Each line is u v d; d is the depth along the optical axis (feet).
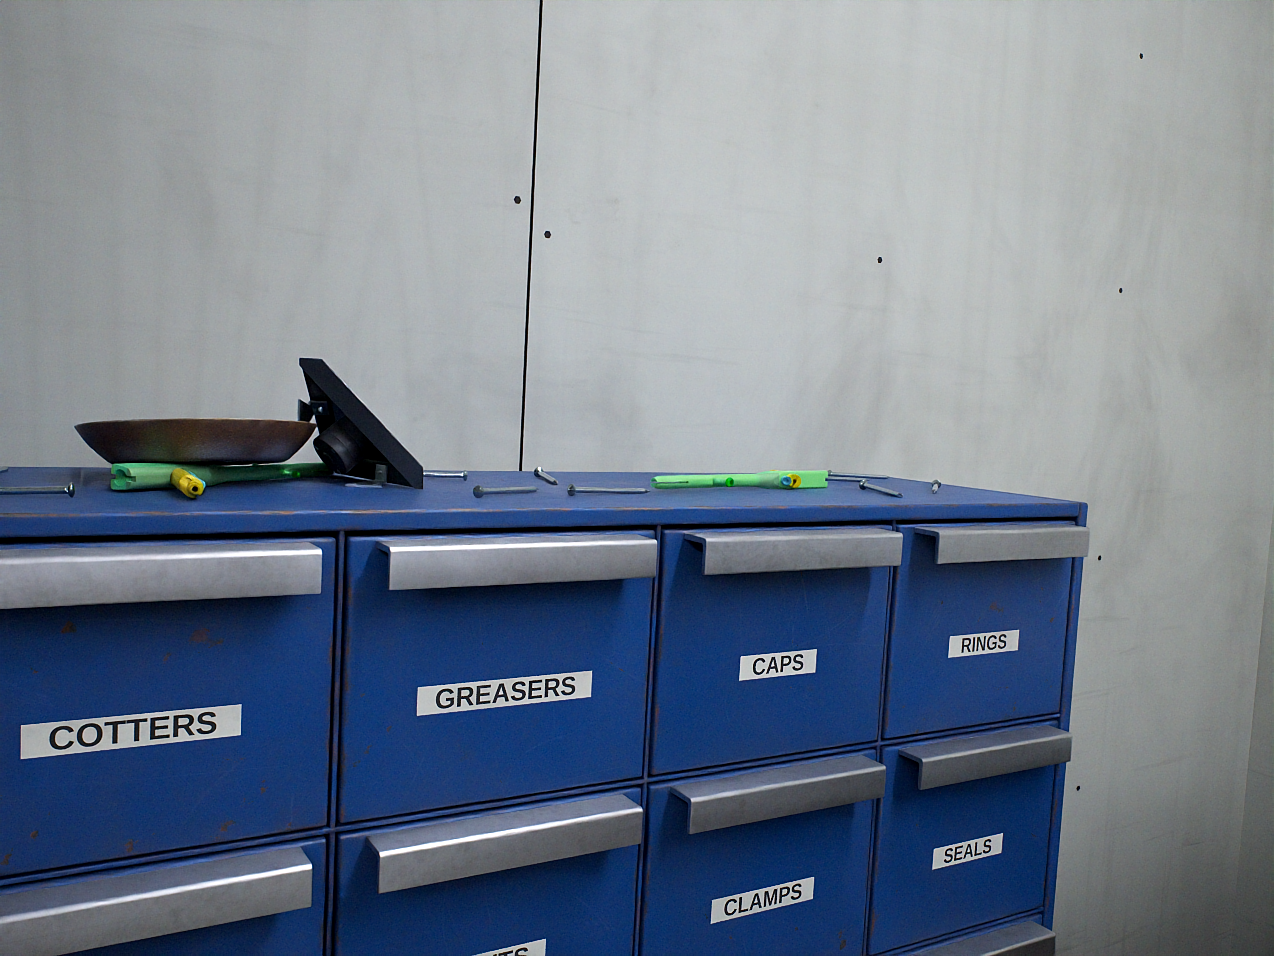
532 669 2.263
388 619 2.097
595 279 3.324
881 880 2.834
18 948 1.747
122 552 1.792
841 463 3.886
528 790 2.285
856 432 3.908
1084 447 4.545
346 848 2.097
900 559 2.644
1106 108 4.419
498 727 2.236
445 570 2.055
